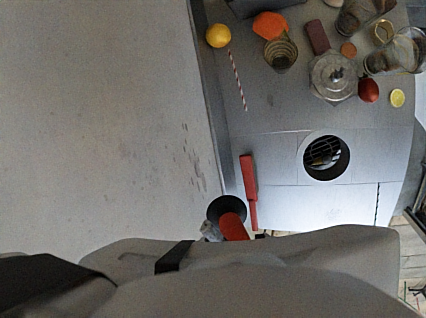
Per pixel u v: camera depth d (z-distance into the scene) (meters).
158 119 0.238
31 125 0.083
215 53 0.415
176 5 0.264
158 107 0.238
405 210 0.834
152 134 0.227
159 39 0.230
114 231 0.156
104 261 0.061
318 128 0.367
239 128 0.467
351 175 0.358
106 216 0.150
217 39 0.340
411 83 0.201
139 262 0.072
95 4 0.115
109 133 0.162
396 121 0.253
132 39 0.180
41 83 0.087
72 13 0.094
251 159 0.425
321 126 0.362
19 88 0.069
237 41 0.376
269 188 0.490
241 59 0.392
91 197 0.137
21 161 0.075
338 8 0.227
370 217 0.355
